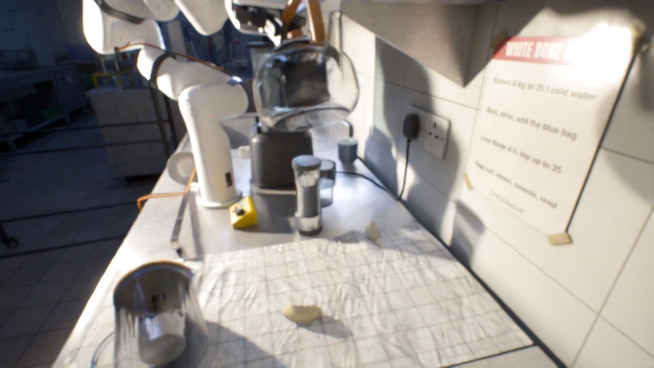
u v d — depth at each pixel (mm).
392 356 460
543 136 449
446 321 516
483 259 605
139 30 818
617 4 348
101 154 3963
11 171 3471
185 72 801
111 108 2814
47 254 2138
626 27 342
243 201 817
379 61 976
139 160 3055
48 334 1561
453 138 657
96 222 2505
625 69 344
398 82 869
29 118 4357
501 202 540
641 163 342
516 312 538
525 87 470
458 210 666
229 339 487
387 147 985
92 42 782
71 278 1923
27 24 5550
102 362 454
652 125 329
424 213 805
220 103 782
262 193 943
